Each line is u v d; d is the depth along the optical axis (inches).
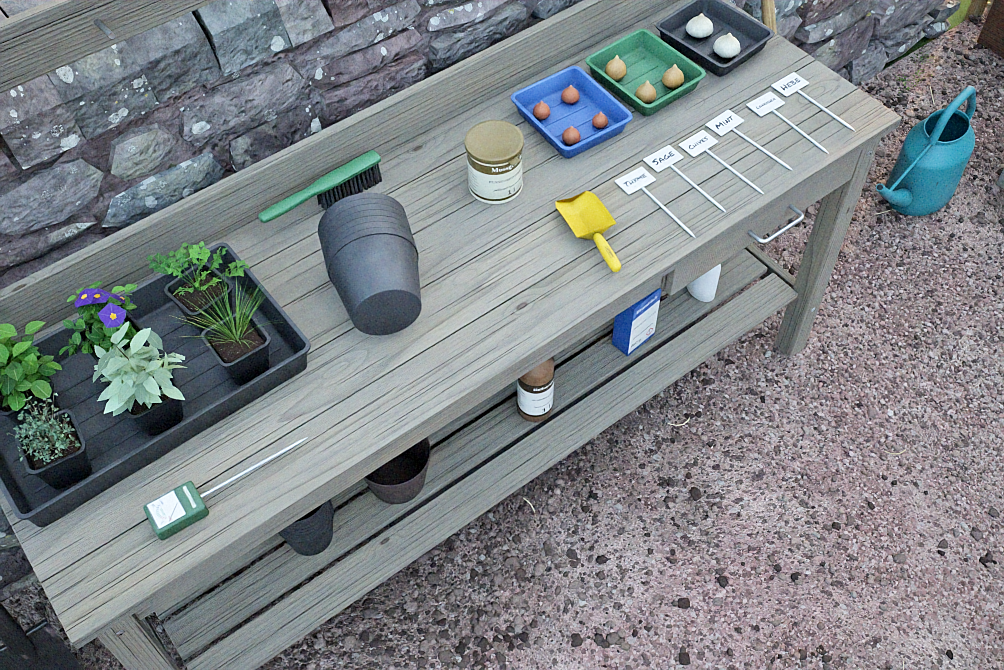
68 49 63.75
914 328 116.29
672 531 102.23
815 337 115.82
